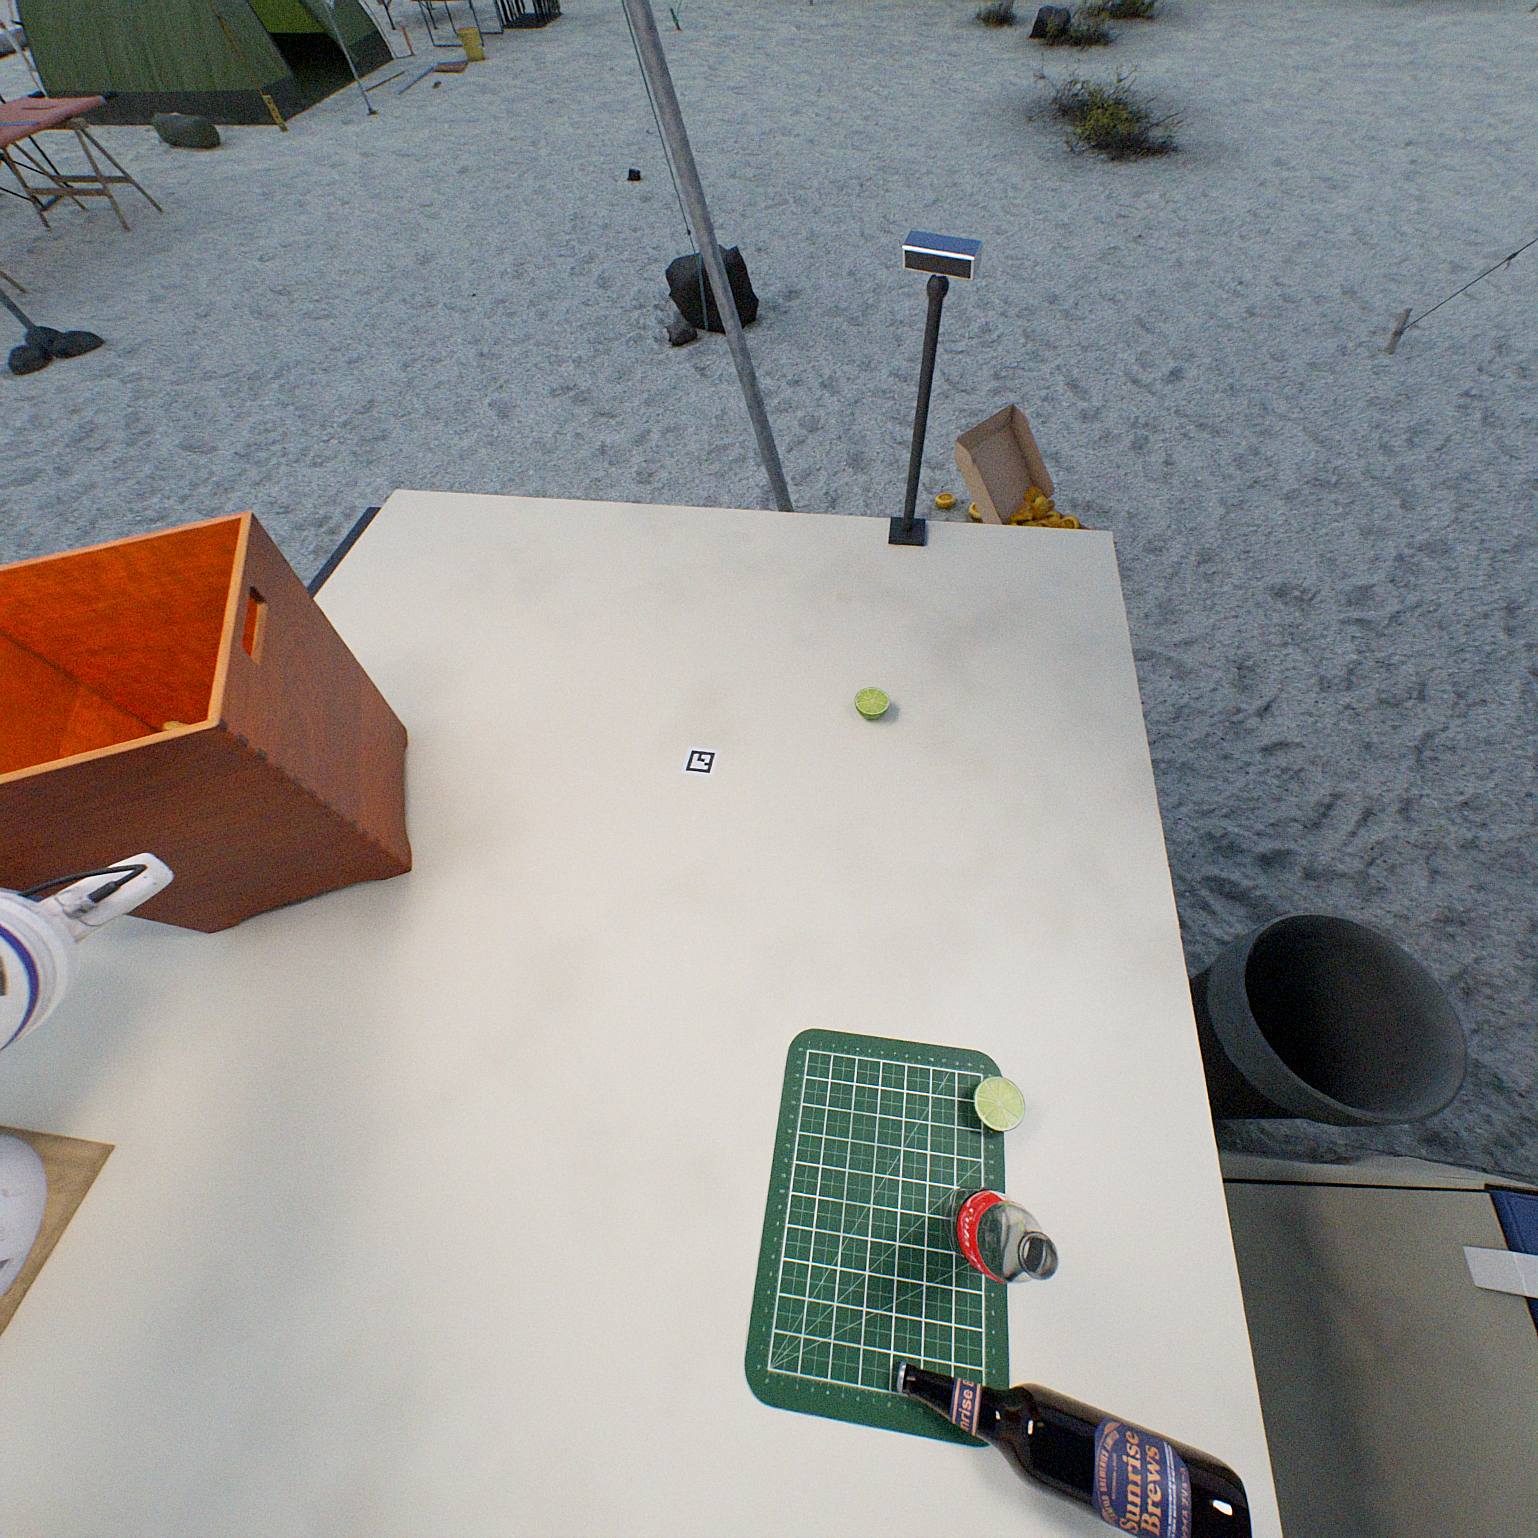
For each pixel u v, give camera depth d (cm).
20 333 354.9
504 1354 55.3
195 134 505.3
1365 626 211.5
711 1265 58.1
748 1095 65.2
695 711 91.2
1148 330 317.0
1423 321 313.0
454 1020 70.0
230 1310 57.5
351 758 71.5
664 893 77.0
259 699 56.9
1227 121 472.7
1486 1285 59.0
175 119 505.4
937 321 81.4
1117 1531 48.8
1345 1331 73.1
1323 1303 76.2
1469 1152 134.3
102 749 49.4
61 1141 63.7
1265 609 216.9
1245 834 173.9
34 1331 57.2
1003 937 72.9
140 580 65.5
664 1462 51.5
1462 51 545.7
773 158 462.6
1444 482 248.7
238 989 72.6
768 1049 67.5
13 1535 50.6
